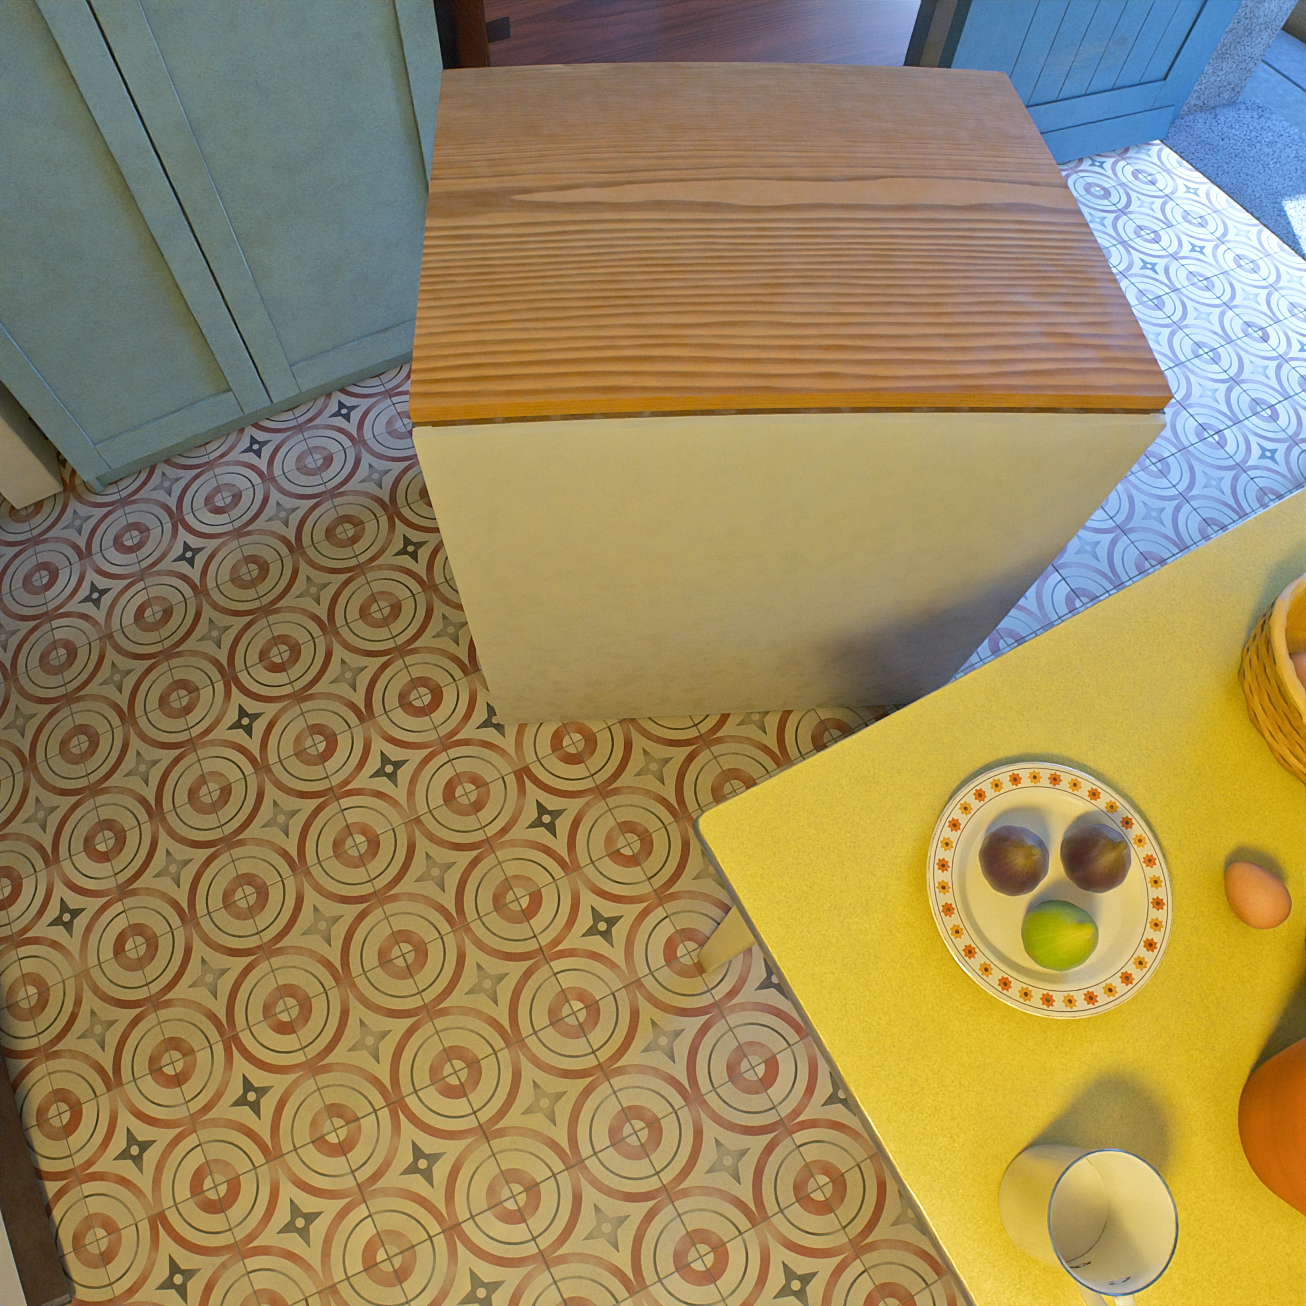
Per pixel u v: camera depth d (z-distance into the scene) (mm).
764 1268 1140
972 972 585
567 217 907
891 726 684
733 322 840
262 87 1192
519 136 974
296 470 1723
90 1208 1150
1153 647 717
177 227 1305
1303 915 617
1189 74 2103
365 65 1237
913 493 925
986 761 672
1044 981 586
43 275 1261
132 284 1355
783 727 1496
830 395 805
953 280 876
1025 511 966
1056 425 824
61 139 1110
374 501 1690
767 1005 1300
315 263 1500
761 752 1476
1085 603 1611
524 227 900
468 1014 1290
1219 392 1862
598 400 797
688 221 907
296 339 1622
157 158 1198
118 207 1235
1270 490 1743
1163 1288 509
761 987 1312
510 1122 1224
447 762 1463
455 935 1341
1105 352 837
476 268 871
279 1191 1173
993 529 999
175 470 1724
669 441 827
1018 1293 511
